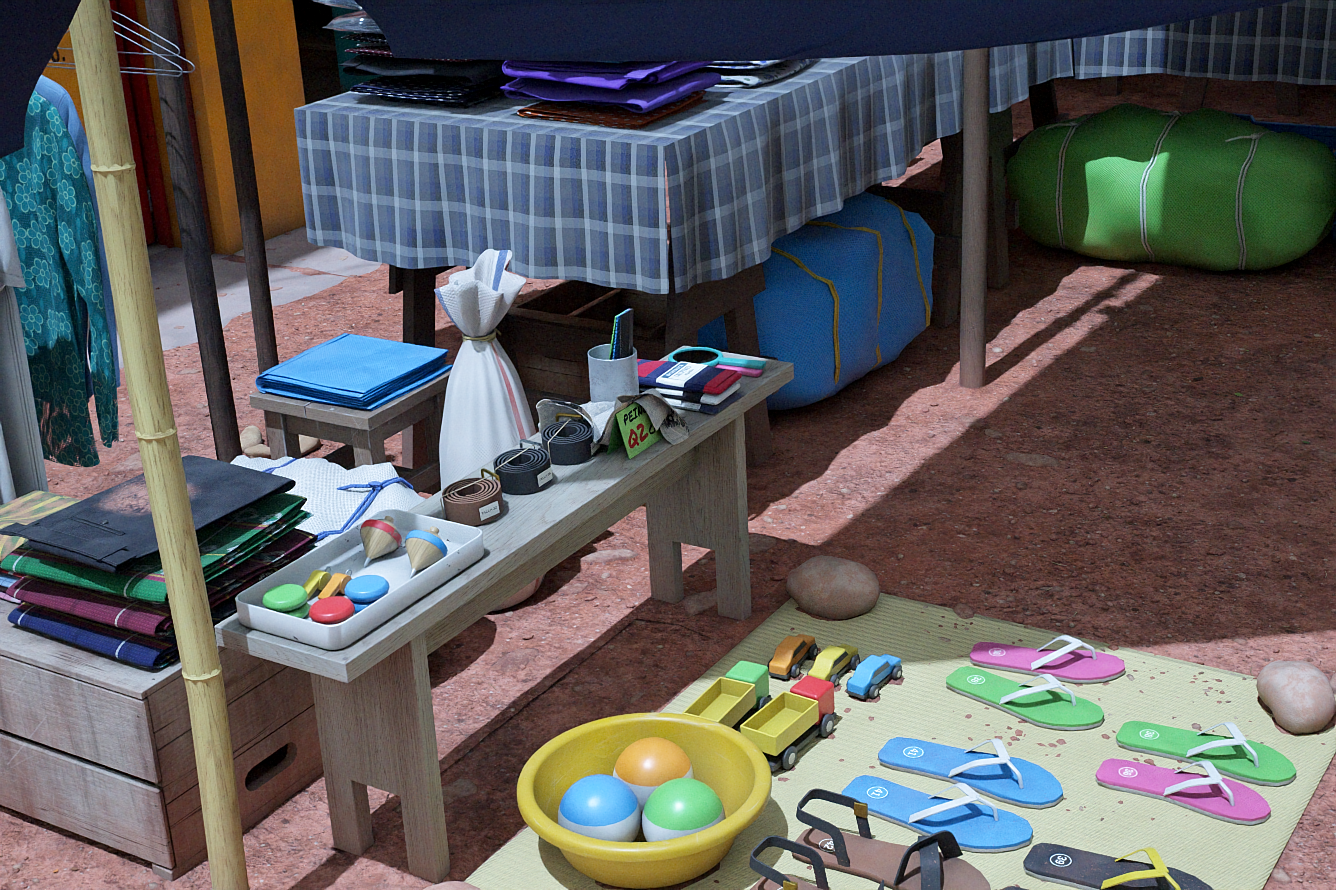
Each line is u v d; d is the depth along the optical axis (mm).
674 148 3075
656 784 2513
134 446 3961
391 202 3380
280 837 2608
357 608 2317
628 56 292
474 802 2658
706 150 3158
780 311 3734
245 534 2575
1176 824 2521
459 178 3299
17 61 254
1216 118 4693
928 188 5514
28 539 2623
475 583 2416
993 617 3081
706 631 3079
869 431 3838
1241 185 4481
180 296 4901
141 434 2136
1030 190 4772
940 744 2705
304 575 2417
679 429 2817
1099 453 3680
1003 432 3797
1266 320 4329
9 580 2654
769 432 3723
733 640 3053
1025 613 3090
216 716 2272
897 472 3642
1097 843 2490
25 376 2837
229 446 3448
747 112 3261
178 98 3206
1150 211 4591
